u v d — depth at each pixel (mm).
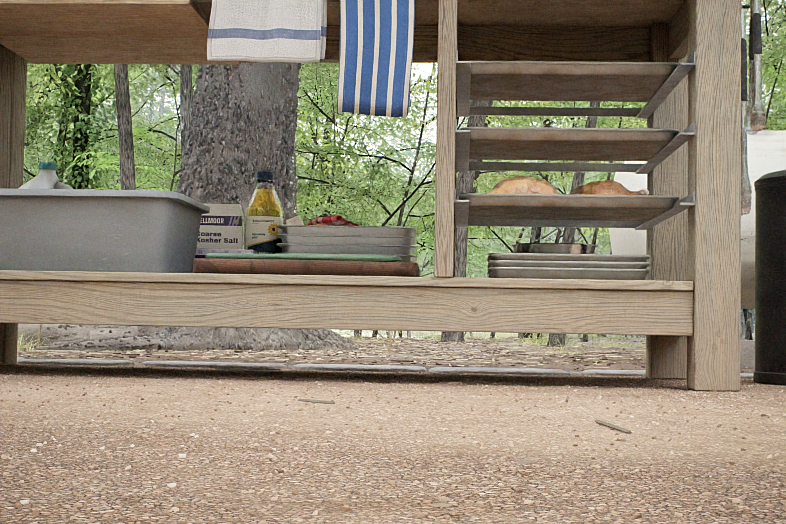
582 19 2967
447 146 2435
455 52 2445
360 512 768
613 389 2392
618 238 4084
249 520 728
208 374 2741
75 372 2712
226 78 5379
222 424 1409
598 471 1011
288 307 2448
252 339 5113
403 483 913
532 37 3036
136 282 2469
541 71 2560
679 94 2969
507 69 2563
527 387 2413
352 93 2385
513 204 2549
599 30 3027
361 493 854
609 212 2640
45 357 3655
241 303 2454
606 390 2349
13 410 1559
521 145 2630
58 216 2526
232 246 2983
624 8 2858
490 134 2558
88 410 1585
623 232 4036
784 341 2705
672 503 831
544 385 2509
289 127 5493
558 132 2548
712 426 1507
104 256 2525
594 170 3047
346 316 2441
